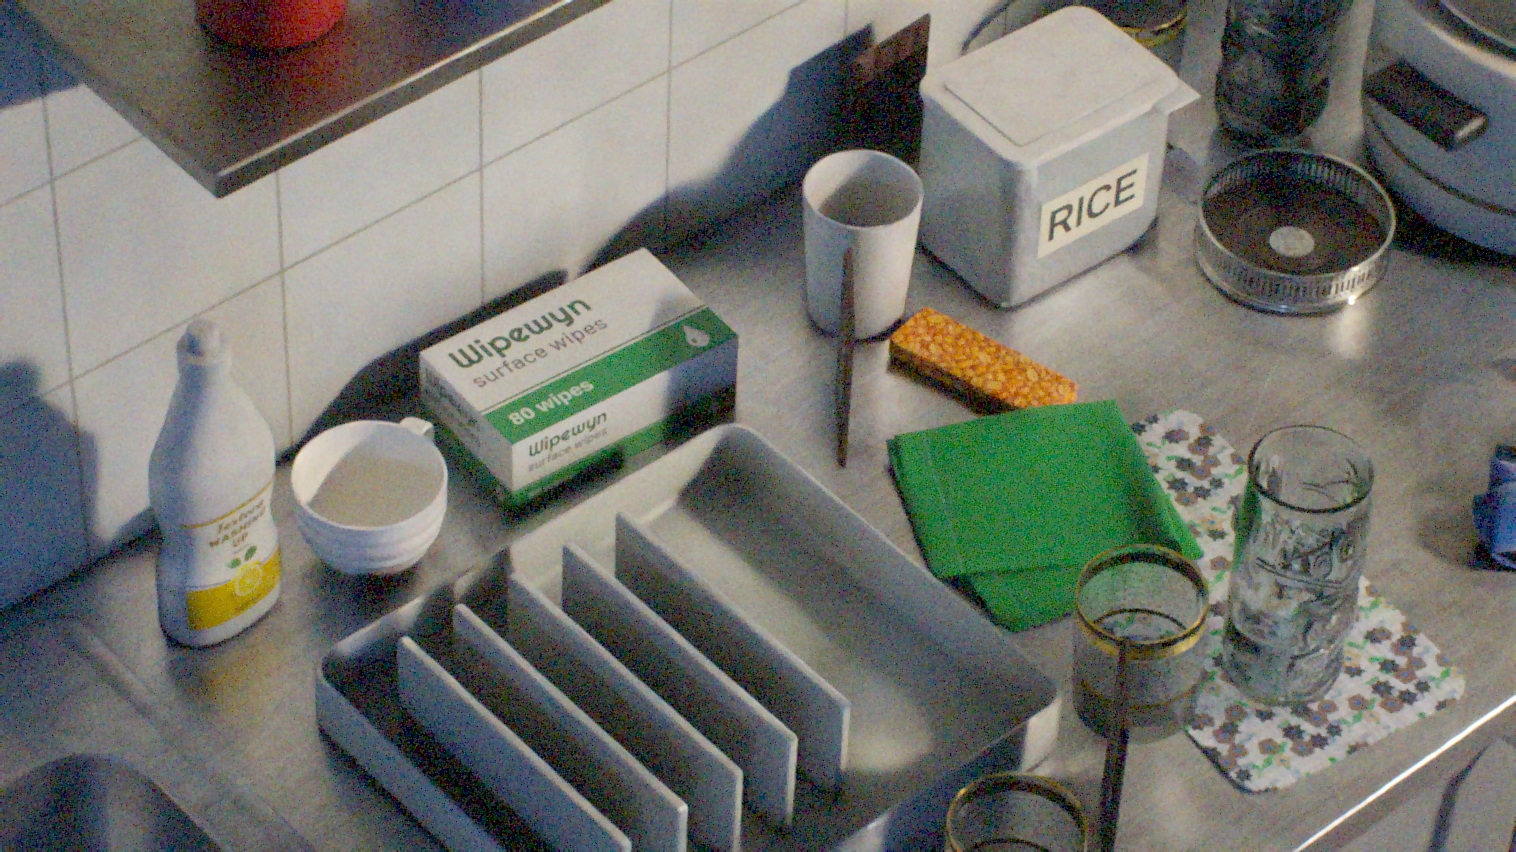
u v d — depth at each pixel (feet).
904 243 9.133
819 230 9.105
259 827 8.250
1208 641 8.694
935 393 9.186
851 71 9.572
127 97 7.268
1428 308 9.437
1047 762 8.459
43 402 8.371
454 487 8.931
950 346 9.221
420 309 9.002
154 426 8.633
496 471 8.852
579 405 8.832
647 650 8.356
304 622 8.645
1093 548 8.827
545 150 8.994
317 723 8.456
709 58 9.199
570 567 8.447
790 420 9.111
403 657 8.247
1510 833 9.344
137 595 8.680
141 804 8.406
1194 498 8.981
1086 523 8.877
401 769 8.224
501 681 8.281
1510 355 9.341
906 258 9.183
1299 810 8.396
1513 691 8.641
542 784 8.031
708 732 8.314
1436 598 8.816
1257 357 9.305
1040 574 8.781
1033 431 9.022
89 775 8.395
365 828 8.272
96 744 8.385
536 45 8.788
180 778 8.332
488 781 8.202
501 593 8.670
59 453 8.484
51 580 8.677
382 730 8.432
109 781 8.402
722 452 8.921
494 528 8.852
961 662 8.616
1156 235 9.573
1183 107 9.889
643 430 8.983
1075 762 8.462
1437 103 9.269
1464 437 9.154
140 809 8.417
